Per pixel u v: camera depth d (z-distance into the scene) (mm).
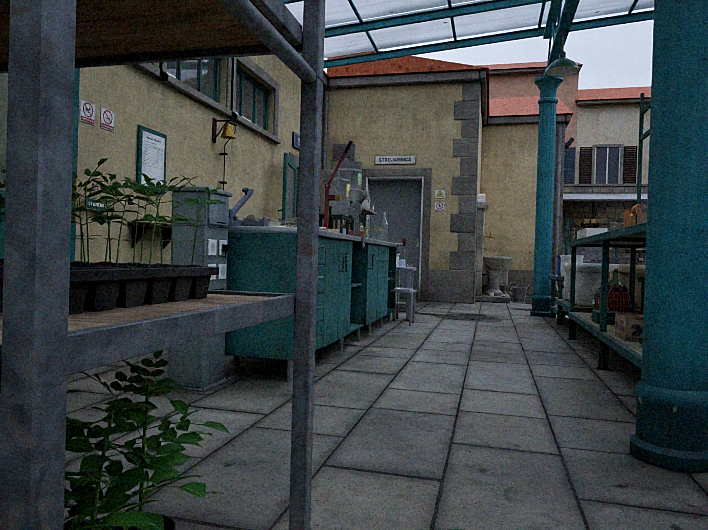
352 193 4321
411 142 9352
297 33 833
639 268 5178
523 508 1605
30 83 335
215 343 2991
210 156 5930
